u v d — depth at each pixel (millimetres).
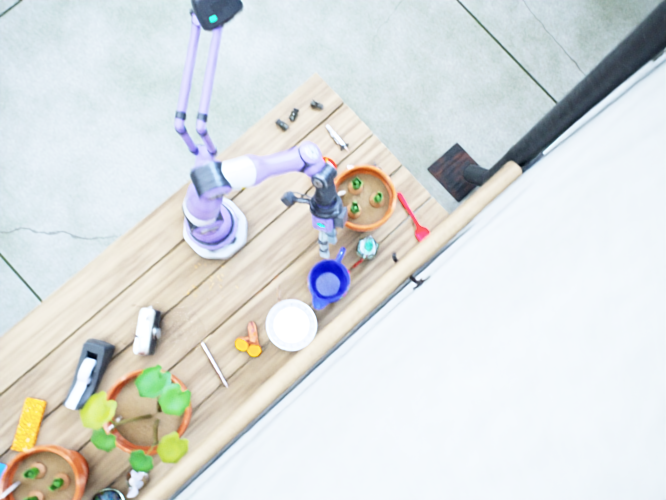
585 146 908
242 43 2582
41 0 2570
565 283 274
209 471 1283
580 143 1061
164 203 1633
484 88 2599
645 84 1079
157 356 1586
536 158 2020
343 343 1512
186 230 1526
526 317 275
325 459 360
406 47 2608
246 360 1593
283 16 2603
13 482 1426
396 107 2575
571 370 179
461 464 182
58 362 1575
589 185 497
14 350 1574
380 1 2627
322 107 1669
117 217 2476
